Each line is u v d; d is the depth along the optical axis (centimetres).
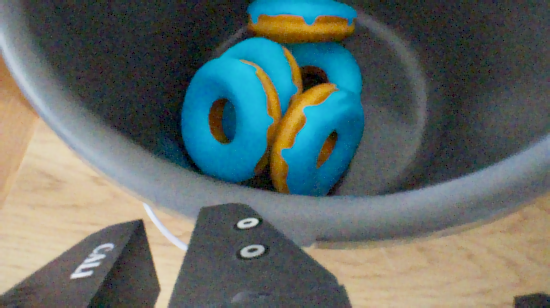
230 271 10.8
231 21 49.4
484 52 38.3
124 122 27.1
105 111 24.5
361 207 18.5
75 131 20.2
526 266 40.8
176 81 45.1
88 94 24.1
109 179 20.5
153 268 15.6
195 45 47.3
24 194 45.2
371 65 47.8
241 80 36.4
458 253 41.4
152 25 40.1
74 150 20.5
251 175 37.8
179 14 43.5
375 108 46.1
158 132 35.9
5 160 145.1
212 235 13.0
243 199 18.8
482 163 25.6
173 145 38.4
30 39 22.3
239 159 37.0
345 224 18.3
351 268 41.4
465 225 18.7
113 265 12.3
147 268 15.0
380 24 49.0
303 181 35.7
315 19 40.3
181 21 44.1
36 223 44.2
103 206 44.4
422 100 46.0
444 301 40.1
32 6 24.2
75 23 29.0
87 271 12.2
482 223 19.3
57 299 11.0
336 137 39.6
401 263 41.3
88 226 43.8
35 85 21.1
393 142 44.8
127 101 32.3
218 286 10.2
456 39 42.1
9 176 143.2
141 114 34.0
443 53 44.4
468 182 18.8
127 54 35.9
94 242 14.2
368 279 41.0
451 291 40.3
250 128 35.9
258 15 42.1
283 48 41.9
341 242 18.7
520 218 42.2
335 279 9.7
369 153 44.5
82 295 11.0
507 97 32.8
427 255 41.5
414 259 41.4
